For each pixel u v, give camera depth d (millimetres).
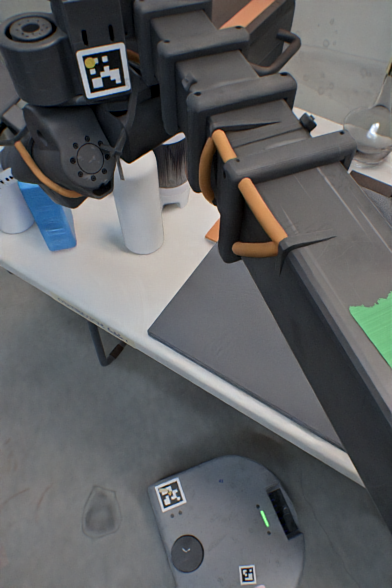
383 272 151
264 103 201
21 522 1119
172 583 1056
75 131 302
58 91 273
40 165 339
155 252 661
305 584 1058
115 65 267
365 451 146
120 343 1353
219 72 216
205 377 561
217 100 192
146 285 630
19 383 1308
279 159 169
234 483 1021
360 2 674
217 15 561
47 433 1234
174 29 239
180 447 1219
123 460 1200
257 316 587
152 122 306
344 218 163
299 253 155
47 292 649
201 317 586
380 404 129
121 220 600
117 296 620
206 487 1016
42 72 260
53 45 251
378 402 129
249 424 1254
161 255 658
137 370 1334
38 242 668
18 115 350
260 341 568
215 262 632
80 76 265
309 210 165
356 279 149
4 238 671
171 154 597
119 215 595
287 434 535
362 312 142
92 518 1126
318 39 750
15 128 350
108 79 273
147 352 599
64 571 1066
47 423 1249
